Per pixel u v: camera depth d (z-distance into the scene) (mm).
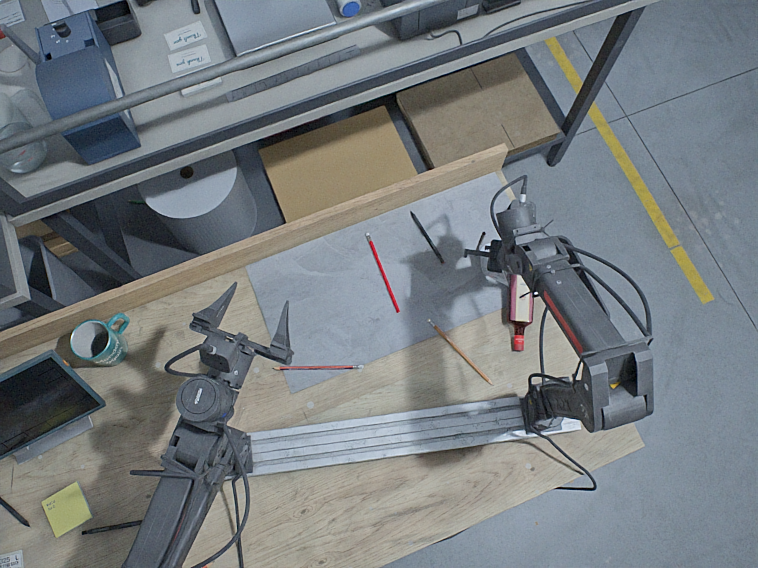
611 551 1866
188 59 1359
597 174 2274
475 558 1861
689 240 2191
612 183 2262
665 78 2409
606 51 1672
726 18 2505
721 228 2206
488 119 2035
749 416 1994
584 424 823
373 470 1180
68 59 1144
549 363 1245
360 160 2013
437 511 1156
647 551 1865
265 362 1246
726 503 1909
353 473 1178
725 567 1849
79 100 1133
